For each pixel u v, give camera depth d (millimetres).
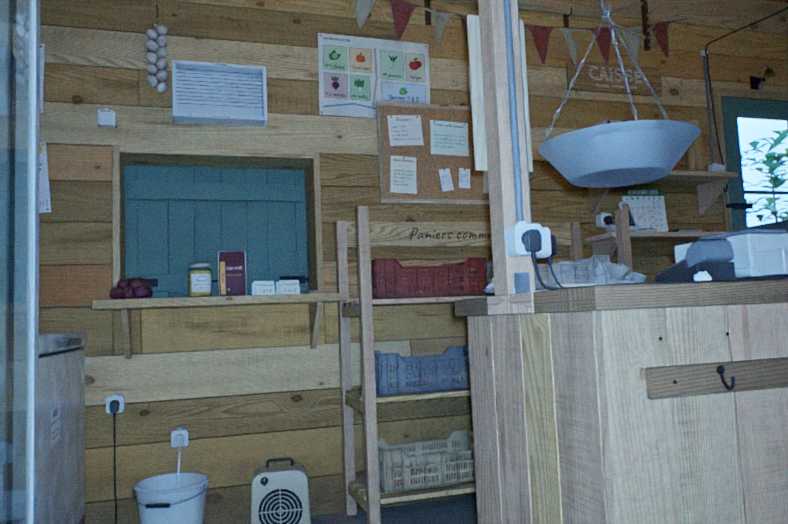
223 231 3180
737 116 3882
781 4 4080
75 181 2785
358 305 2737
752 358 1237
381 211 3176
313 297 2794
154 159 2990
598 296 1124
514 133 1503
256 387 2923
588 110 3585
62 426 2162
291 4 3144
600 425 1157
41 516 1833
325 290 2838
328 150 3126
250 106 3024
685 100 3786
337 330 3055
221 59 3019
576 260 3412
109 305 2555
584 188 3528
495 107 1523
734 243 1547
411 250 3203
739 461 1206
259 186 3231
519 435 1435
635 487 1136
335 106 3157
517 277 1485
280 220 3266
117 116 2860
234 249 3187
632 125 1208
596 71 3601
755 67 3969
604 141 1237
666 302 1164
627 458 1137
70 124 2801
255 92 2950
